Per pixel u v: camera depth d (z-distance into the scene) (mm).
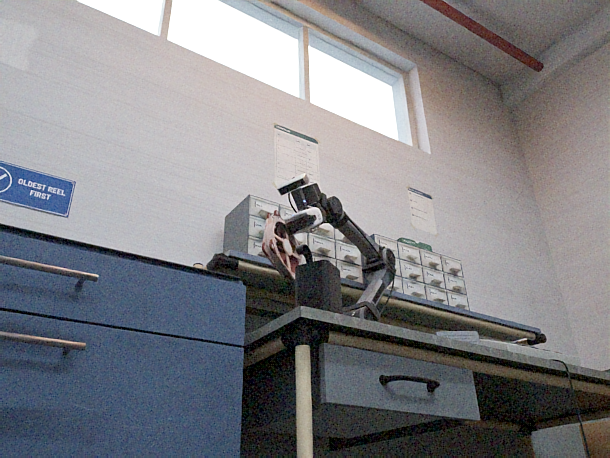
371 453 1733
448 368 1197
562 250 2830
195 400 959
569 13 2944
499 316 2405
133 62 1876
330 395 997
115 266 982
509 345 1391
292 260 1311
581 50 2966
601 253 2650
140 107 1810
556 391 1611
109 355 911
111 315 941
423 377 1083
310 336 1035
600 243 2667
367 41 2806
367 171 2332
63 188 1539
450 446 1927
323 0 2711
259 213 1636
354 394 1028
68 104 1666
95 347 904
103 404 873
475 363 1262
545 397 1684
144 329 962
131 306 967
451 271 2030
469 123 2998
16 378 821
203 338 1016
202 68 2047
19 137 1534
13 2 1712
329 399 993
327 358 1029
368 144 2417
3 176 1460
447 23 2991
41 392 832
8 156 1494
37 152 1545
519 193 2971
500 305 2443
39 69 1662
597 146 2814
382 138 2494
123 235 1581
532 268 2720
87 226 1533
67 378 861
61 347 838
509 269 2605
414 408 1095
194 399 958
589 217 2751
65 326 892
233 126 2008
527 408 1839
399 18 2955
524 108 3283
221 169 1888
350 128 2394
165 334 984
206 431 946
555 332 2591
